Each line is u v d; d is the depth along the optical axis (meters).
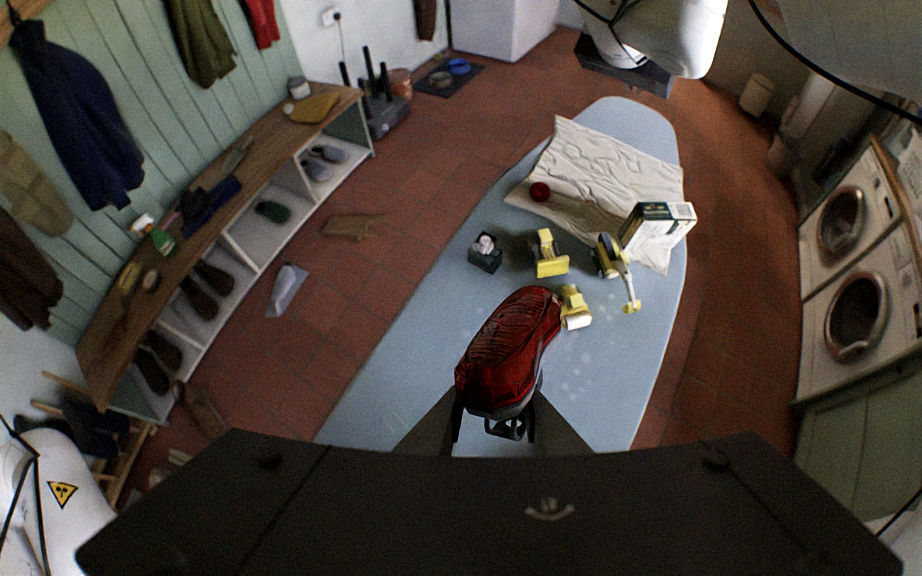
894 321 0.671
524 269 0.543
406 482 0.062
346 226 1.625
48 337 0.758
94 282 0.950
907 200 0.662
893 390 0.587
